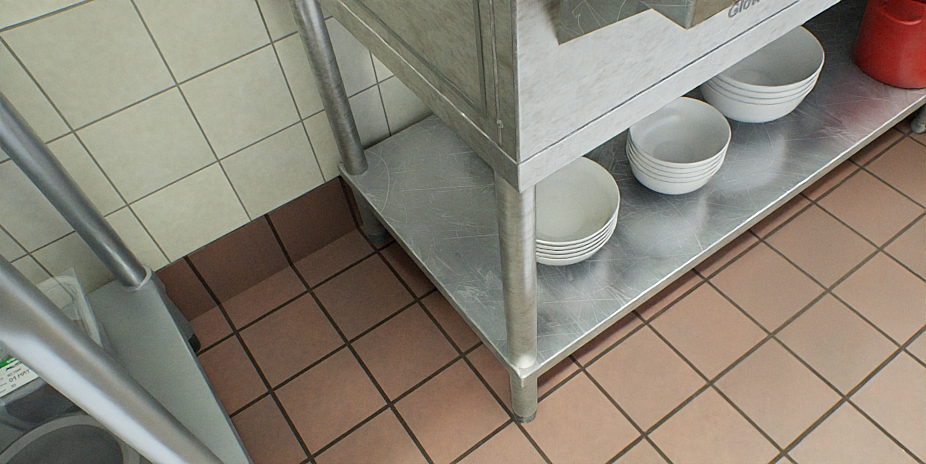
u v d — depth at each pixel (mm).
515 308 824
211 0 918
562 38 478
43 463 807
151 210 1073
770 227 1324
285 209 1234
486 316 1004
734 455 1065
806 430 1082
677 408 1115
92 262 1069
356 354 1209
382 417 1135
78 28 843
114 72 902
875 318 1193
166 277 1172
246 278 1288
